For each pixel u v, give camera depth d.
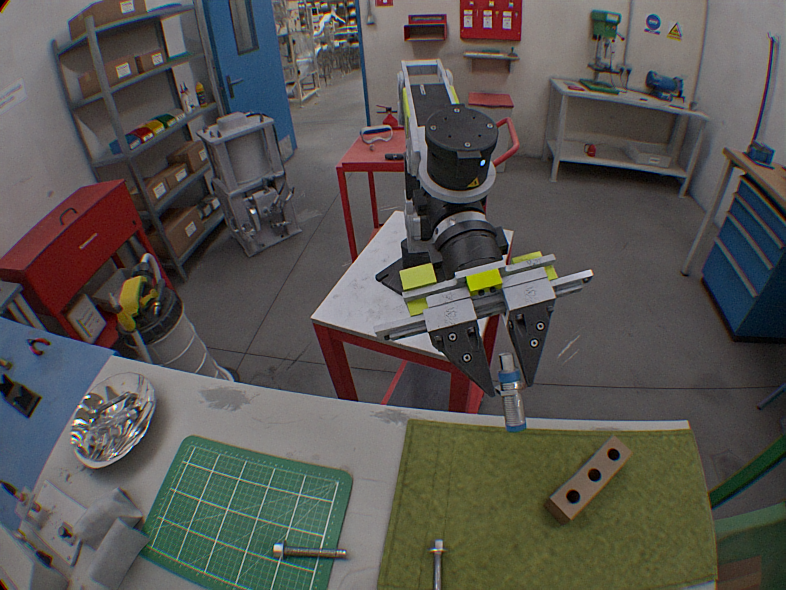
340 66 7.397
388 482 0.487
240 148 2.095
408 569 0.392
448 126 0.291
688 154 2.915
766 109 1.669
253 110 3.002
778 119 1.558
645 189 2.990
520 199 2.857
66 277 1.308
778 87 1.456
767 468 0.504
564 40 2.675
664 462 0.454
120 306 1.007
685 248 2.307
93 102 1.652
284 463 0.508
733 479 0.602
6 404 0.646
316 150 3.936
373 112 3.470
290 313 2.042
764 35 1.389
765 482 1.045
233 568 0.389
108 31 1.383
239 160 2.139
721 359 1.578
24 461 0.535
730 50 1.907
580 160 2.924
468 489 0.468
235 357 1.821
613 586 0.340
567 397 1.544
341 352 0.871
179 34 2.219
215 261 2.473
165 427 0.553
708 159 2.579
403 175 3.271
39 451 0.563
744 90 1.881
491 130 0.288
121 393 0.584
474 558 0.397
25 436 0.585
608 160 2.940
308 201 3.017
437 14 2.729
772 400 1.332
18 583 0.207
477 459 0.500
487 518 0.435
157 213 1.988
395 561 0.401
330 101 5.746
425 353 0.705
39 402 0.664
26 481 0.500
